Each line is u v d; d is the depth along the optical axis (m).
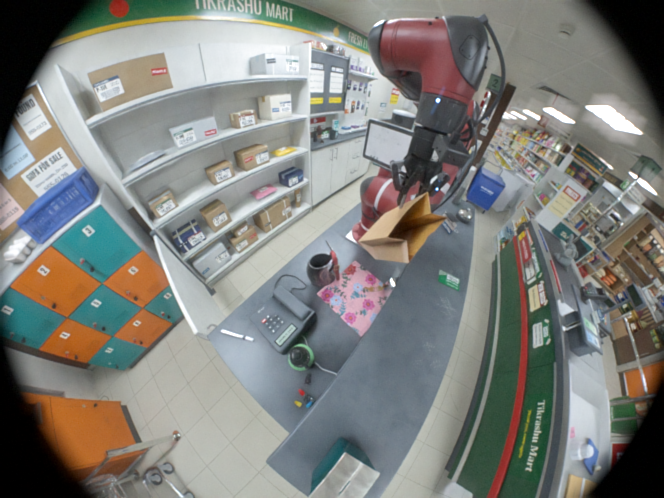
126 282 0.688
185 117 0.796
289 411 0.417
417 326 0.409
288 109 1.233
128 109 0.404
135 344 0.829
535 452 0.287
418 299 0.461
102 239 0.497
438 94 0.177
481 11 0.442
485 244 2.291
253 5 0.580
